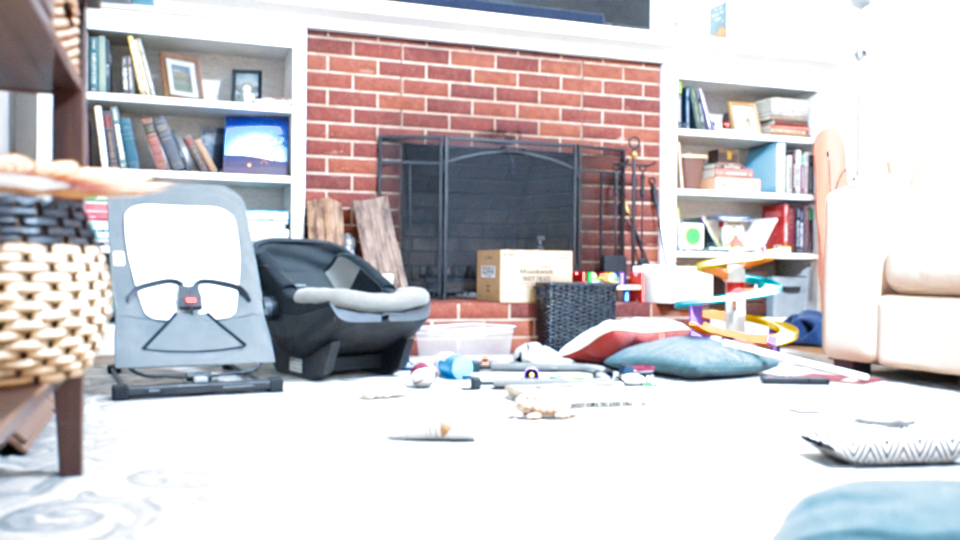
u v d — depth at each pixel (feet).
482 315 10.839
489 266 11.215
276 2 10.943
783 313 13.983
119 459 4.850
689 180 13.442
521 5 12.067
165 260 8.021
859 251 8.854
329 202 11.246
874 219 8.753
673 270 11.502
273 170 11.429
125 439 5.399
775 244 14.143
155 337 7.401
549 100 12.581
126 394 6.892
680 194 13.242
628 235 13.011
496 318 10.905
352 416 6.298
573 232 12.365
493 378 8.522
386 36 11.750
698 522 3.764
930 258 8.121
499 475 4.567
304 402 6.914
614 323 9.263
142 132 11.625
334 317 7.731
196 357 7.440
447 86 12.079
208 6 10.879
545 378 8.567
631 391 7.053
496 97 12.321
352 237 11.495
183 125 11.793
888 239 8.776
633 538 3.531
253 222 11.248
